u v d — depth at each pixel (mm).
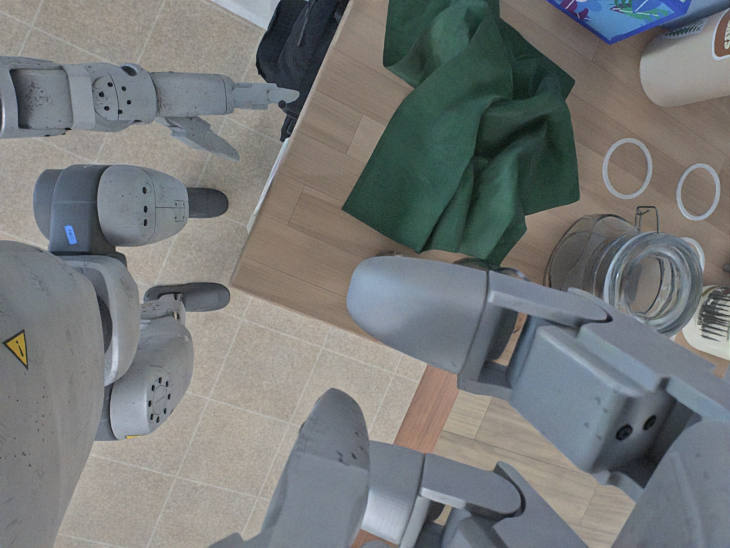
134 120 453
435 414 1440
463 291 108
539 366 99
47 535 231
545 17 447
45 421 228
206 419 1263
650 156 497
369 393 1378
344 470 84
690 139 511
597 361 92
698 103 508
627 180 495
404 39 413
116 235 520
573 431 92
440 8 418
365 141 417
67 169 510
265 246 406
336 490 80
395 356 1385
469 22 400
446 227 421
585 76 466
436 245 422
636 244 393
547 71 444
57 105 362
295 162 403
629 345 94
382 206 426
